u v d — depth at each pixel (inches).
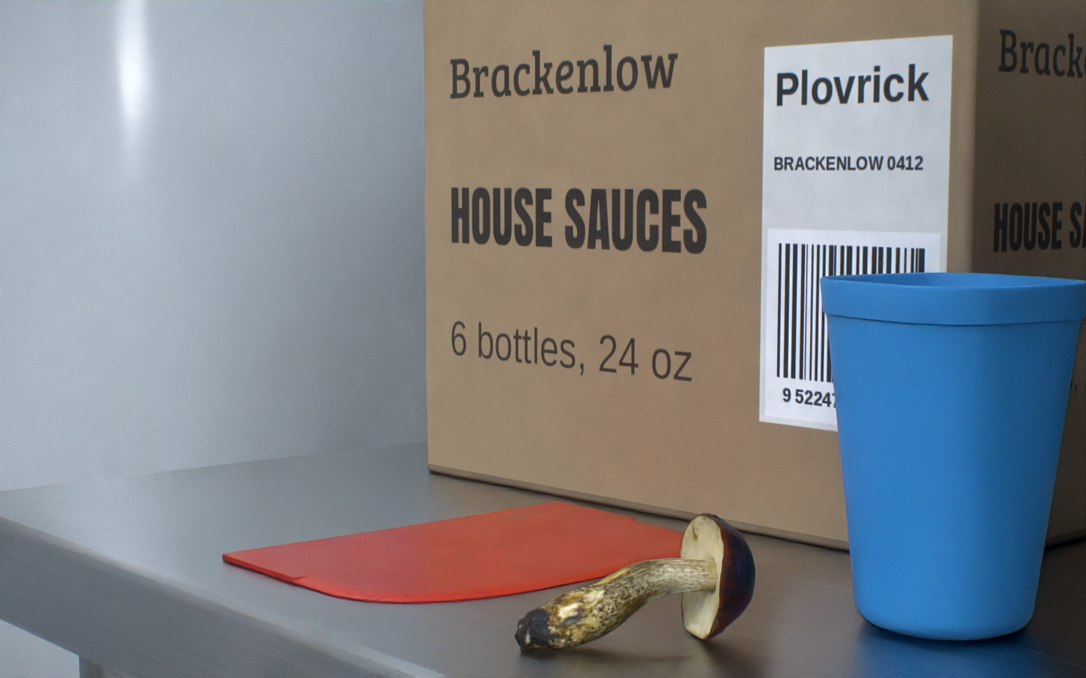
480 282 28.77
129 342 37.51
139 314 37.53
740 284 24.75
